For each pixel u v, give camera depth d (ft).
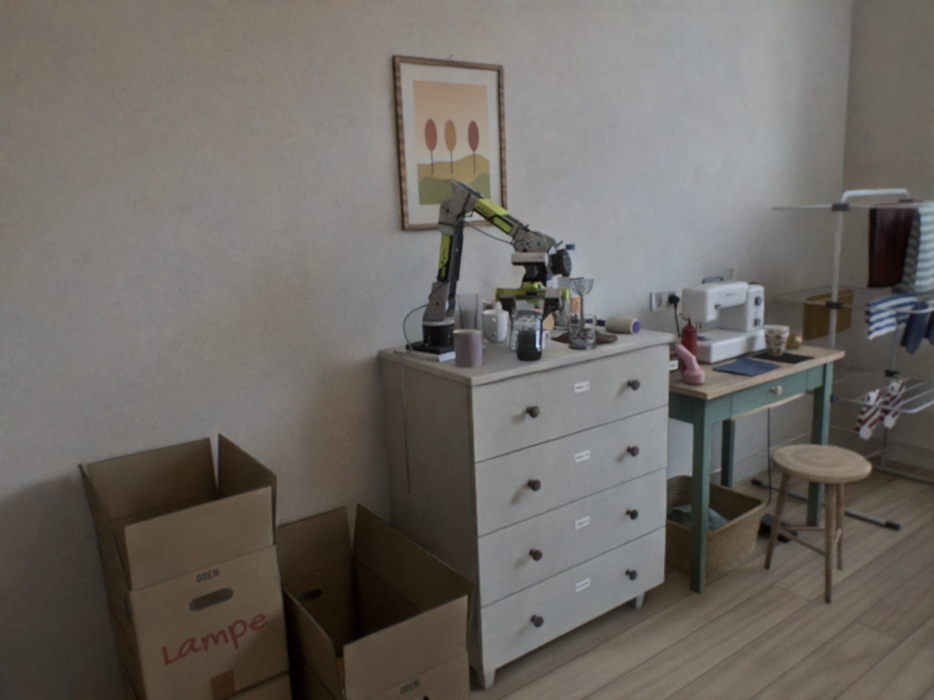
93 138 5.277
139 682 4.855
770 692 6.367
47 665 5.628
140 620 4.591
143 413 5.783
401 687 5.129
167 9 5.437
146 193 5.550
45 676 5.631
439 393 6.145
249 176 6.001
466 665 5.475
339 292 6.651
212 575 4.842
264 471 5.185
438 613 5.164
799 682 6.477
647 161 8.846
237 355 6.171
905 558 8.550
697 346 8.613
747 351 8.917
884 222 9.172
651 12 8.504
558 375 6.278
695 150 9.357
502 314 6.917
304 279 6.429
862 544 8.942
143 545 4.482
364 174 6.621
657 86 8.753
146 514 5.776
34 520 5.424
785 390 8.495
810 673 6.591
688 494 9.753
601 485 6.838
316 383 6.652
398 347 7.009
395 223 6.890
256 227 6.101
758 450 11.375
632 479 7.114
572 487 6.601
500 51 7.308
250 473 5.428
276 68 5.996
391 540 6.406
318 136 6.304
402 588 6.231
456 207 6.193
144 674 4.658
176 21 5.488
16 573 5.403
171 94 5.547
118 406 5.662
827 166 11.340
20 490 5.338
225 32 5.712
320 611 6.888
